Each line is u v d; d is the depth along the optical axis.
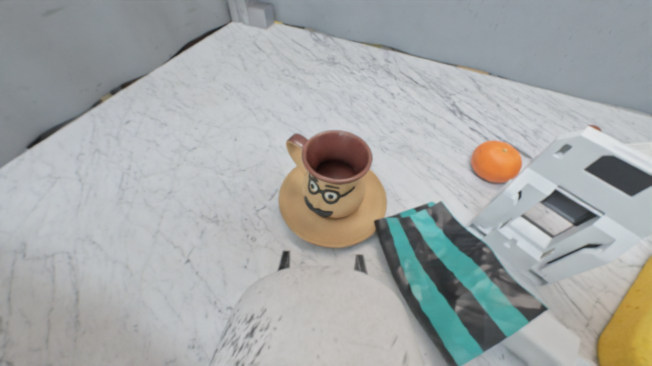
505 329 0.173
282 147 0.314
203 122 0.332
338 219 0.252
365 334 0.076
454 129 0.353
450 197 0.282
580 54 0.378
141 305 0.201
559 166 0.178
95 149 0.295
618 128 0.377
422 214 0.260
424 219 0.257
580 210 0.188
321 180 0.193
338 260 0.233
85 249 0.225
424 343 0.197
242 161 0.297
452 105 0.386
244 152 0.305
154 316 0.197
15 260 0.216
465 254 0.217
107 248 0.227
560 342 0.169
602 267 0.243
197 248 0.232
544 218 0.273
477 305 0.185
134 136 0.311
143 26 0.363
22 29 0.258
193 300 0.206
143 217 0.247
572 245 0.194
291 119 0.346
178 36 0.432
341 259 0.233
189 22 0.443
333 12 0.468
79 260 0.219
